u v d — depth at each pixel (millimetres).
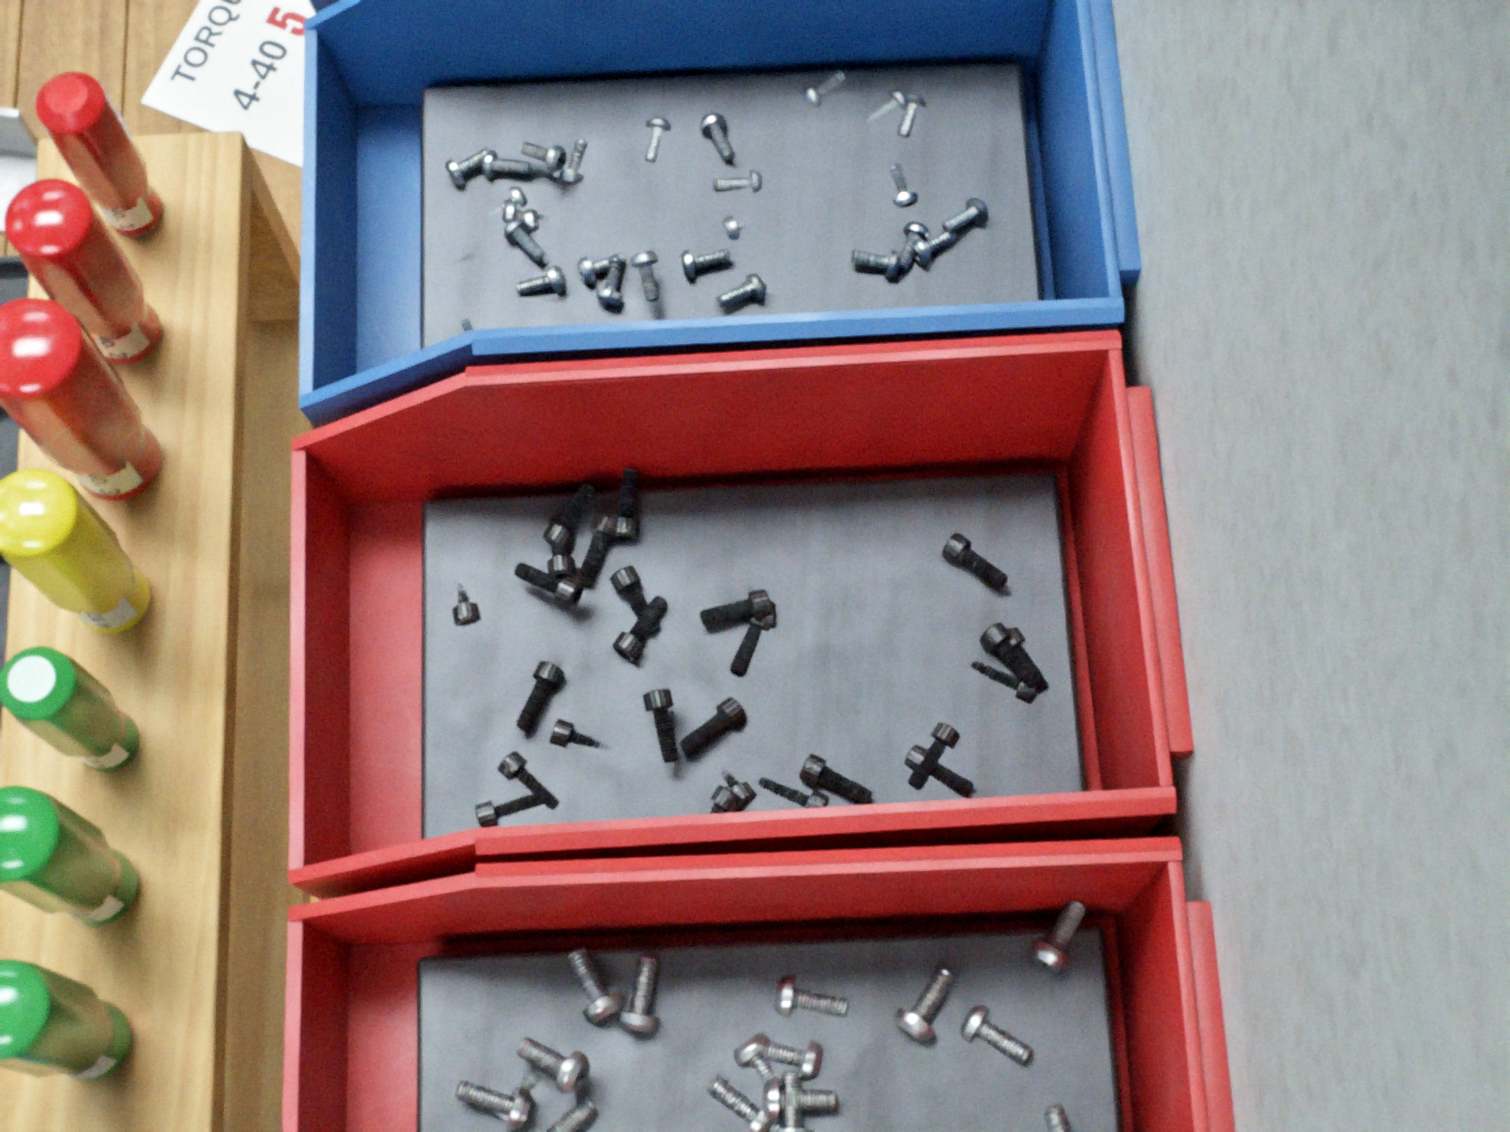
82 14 950
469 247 554
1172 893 450
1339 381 340
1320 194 346
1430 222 293
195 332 749
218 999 682
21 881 603
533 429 512
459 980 495
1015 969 495
